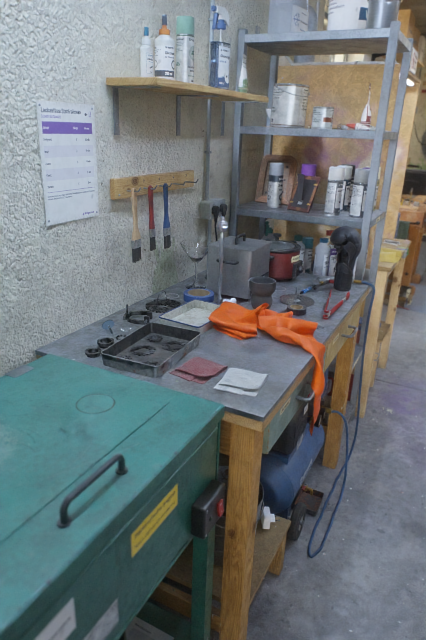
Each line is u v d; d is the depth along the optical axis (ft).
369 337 8.472
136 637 4.315
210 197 6.842
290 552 6.082
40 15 3.809
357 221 6.629
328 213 6.984
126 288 5.499
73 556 2.279
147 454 2.997
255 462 3.791
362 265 6.766
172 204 6.019
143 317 5.245
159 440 3.134
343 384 7.106
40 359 4.135
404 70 6.898
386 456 7.957
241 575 4.146
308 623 5.215
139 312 5.233
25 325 4.281
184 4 5.429
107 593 2.640
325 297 6.092
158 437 3.163
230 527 4.036
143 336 4.733
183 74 5.072
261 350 4.571
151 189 5.255
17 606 2.031
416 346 12.127
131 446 3.065
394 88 7.163
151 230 5.371
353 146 7.648
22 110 3.831
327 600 5.478
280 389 3.898
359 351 8.179
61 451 2.978
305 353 4.544
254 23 6.997
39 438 3.092
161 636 4.331
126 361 4.048
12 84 3.709
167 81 4.463
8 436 3.100
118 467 2.820
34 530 2.411
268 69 7.717
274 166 7.262
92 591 2.502
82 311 4.915
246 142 7.514
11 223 3.947
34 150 4.009
